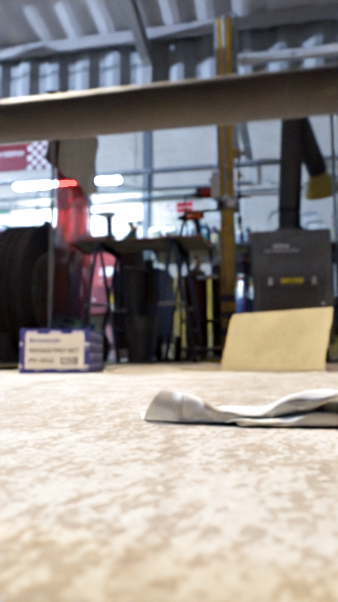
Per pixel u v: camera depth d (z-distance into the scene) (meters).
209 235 6.875
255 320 2.073
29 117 0.228
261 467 0.270
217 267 4.368
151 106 0.217
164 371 1.729
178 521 0.183
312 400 0.414
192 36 7.615
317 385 0.957
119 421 0.454
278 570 0.142
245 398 0.684
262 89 0.207
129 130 0.225
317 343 1.828
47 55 8.078
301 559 0.149
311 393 0.419
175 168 7.270
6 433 0.387
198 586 0.132
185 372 1.633
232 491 0.223
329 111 0.208
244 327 2.097
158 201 7.321
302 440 0.353
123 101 0.218
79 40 7.657
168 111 0.216
